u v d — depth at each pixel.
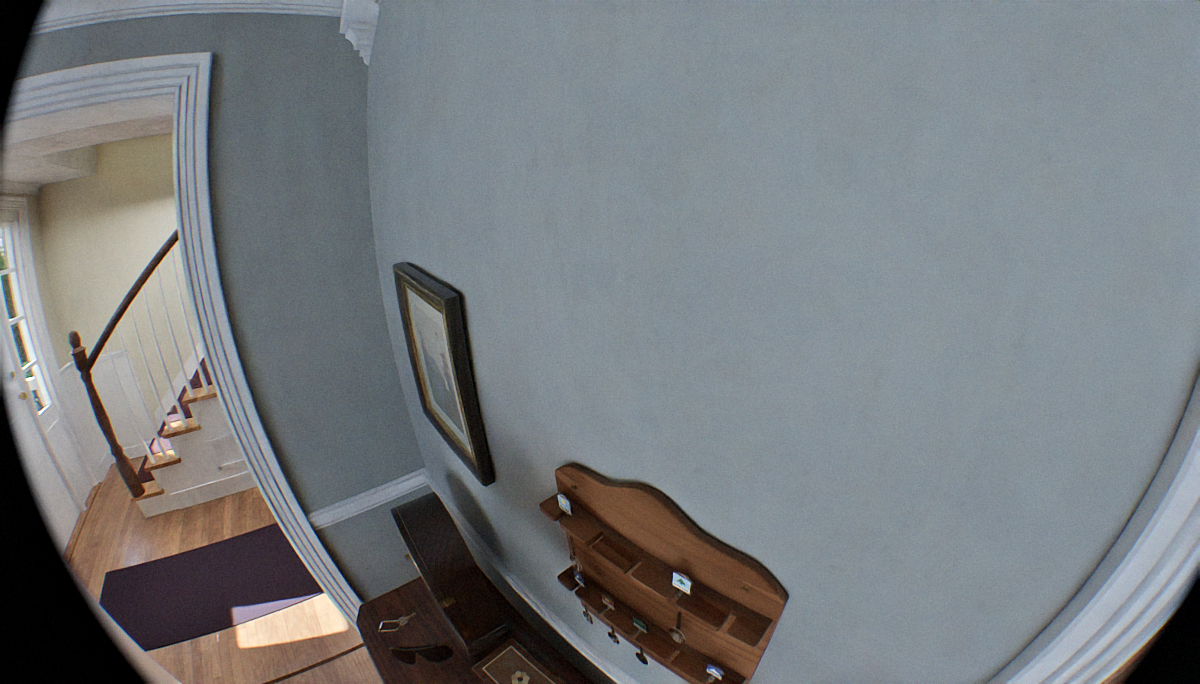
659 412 0.271
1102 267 0.087
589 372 0.319
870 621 0.168
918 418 0.152
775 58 0.175
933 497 0.146
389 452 0.897
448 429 0.621
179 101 0.420
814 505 0.196
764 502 0.220
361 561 0.789
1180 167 0.052
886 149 0.149
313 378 0.739
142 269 1.418
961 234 0.132
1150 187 0.066
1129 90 0.065
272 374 0.656
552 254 0.325
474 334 0.473
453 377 0.519
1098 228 0.087
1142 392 0.070
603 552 0.297
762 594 0.216
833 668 0.186
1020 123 0.105
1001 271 0.121
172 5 0.337
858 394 0.174
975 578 0.123
